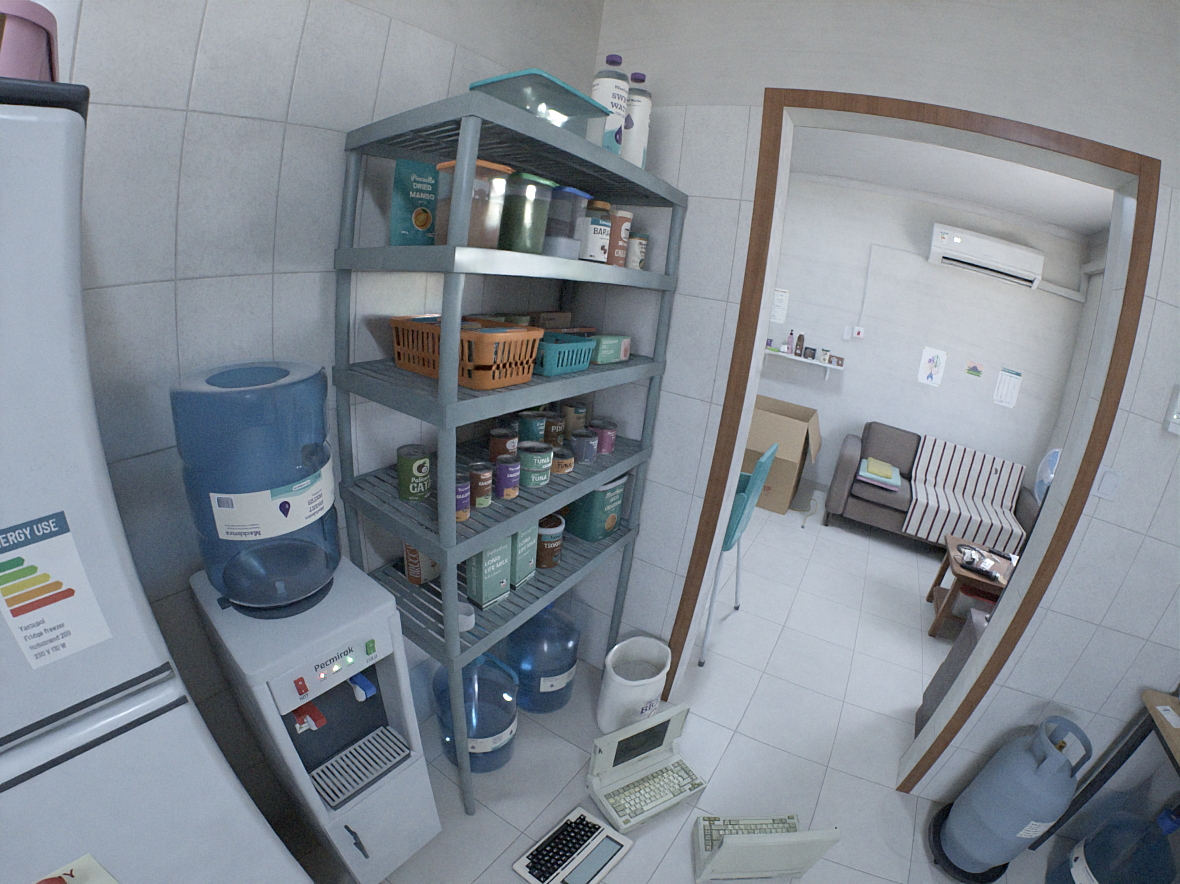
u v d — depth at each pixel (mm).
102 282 492
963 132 853
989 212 2724
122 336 548
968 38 743
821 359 3694
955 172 2334
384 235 959
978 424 3192
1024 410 2939
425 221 915
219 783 319
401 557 1260
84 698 208
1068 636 916
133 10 355
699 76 1174
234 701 856
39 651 180
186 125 517
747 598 2497
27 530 174
